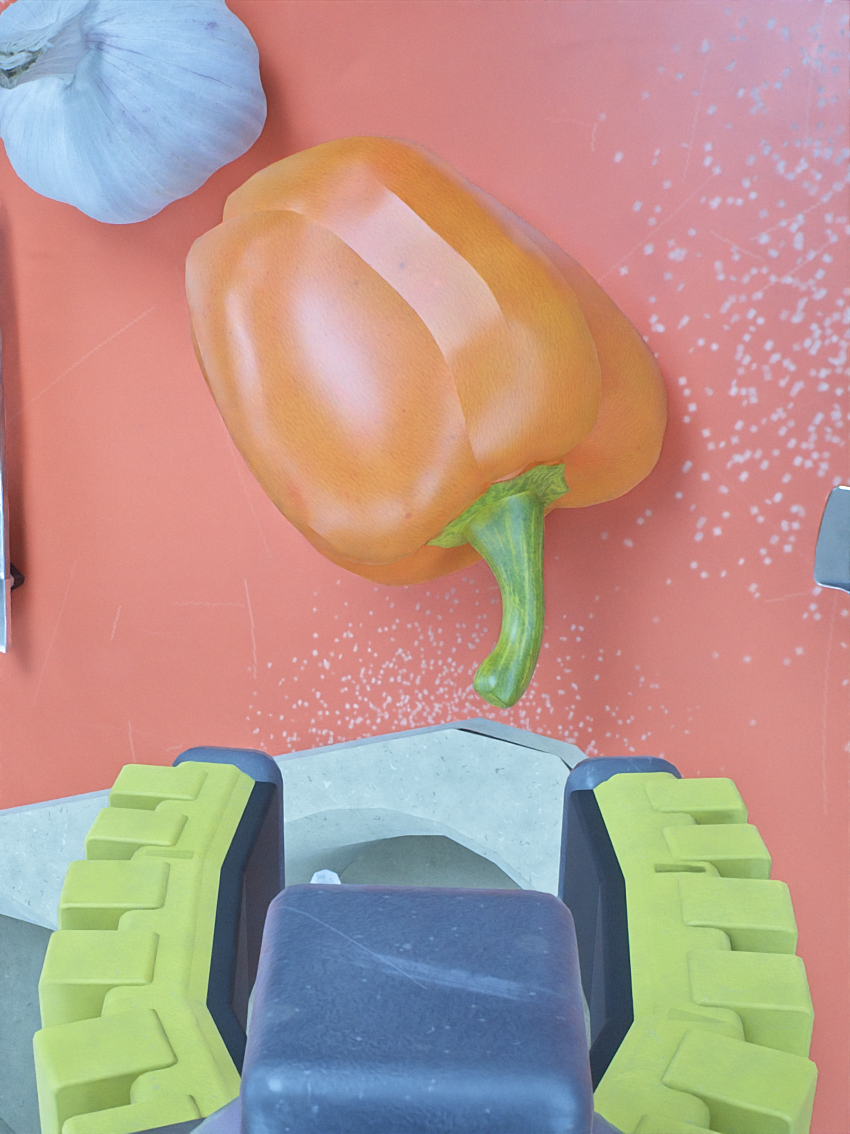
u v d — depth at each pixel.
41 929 0.467
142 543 0.438
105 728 0.452
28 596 0.456
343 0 0.393
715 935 0.195
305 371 0.329
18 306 0.444
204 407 0.425
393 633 0.411
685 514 0.376
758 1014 0.183
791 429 0.364
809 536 0.365
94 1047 0.180
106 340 0.434
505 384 0.324
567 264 0.351
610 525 0.384
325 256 0.332
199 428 0.426
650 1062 0.177
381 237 0.330
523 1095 0.120
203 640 0.435
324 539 0.339
